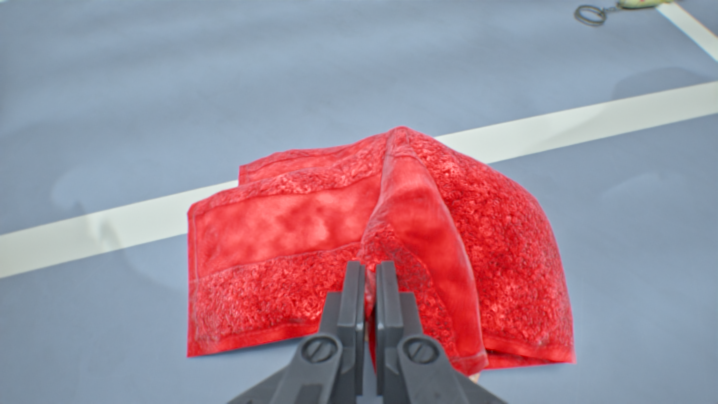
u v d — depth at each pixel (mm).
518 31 267
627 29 270
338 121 217
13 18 295
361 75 240
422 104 224
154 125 218
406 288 124
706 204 184
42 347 149
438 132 212
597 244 172
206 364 146
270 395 68
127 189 193
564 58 249
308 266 143
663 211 182
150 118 222
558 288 131
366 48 256
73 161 204
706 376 140
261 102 227
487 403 65
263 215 155
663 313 154
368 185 163
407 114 220
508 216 136
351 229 154
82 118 223
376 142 171
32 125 222
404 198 122
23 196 192
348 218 157
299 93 231
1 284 164
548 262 133
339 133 212
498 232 135
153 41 266
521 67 244
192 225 164
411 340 79
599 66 245
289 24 274
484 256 134
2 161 206
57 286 164
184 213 184
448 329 114
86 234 178
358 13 281
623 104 224
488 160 200
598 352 146
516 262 131
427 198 121
